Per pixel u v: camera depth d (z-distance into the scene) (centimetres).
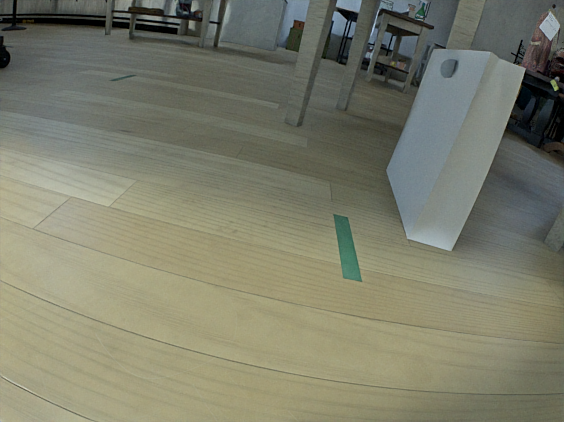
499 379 27.8
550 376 28.6
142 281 30.2
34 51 137.0
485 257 50.1
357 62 119.5
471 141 42.7
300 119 90.3
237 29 391.1
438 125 49.0
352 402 23.9
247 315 29.9
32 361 19.6
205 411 20.9
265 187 53.6
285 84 157.5
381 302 35.4
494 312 37.6
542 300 42.2
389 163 74.3
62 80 89.9
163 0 358.7
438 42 547.2
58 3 359.1
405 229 51.5
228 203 46.6
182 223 40.0
